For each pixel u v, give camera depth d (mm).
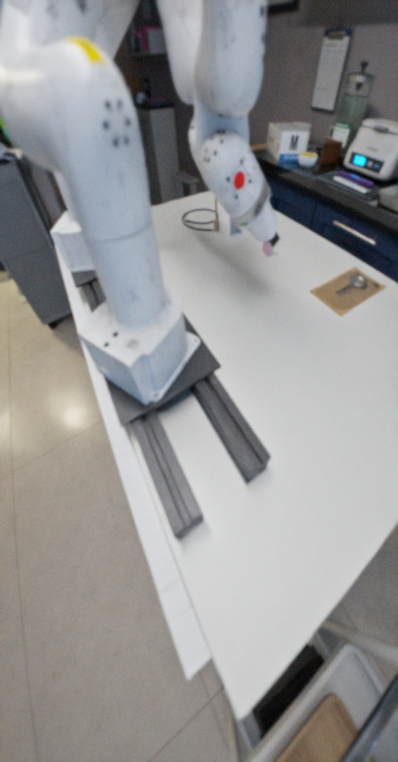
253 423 353
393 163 728
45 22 176
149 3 1813
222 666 211
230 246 661
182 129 2166
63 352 1593
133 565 931
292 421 354
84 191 177
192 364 356
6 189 1111
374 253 724
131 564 933
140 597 874
